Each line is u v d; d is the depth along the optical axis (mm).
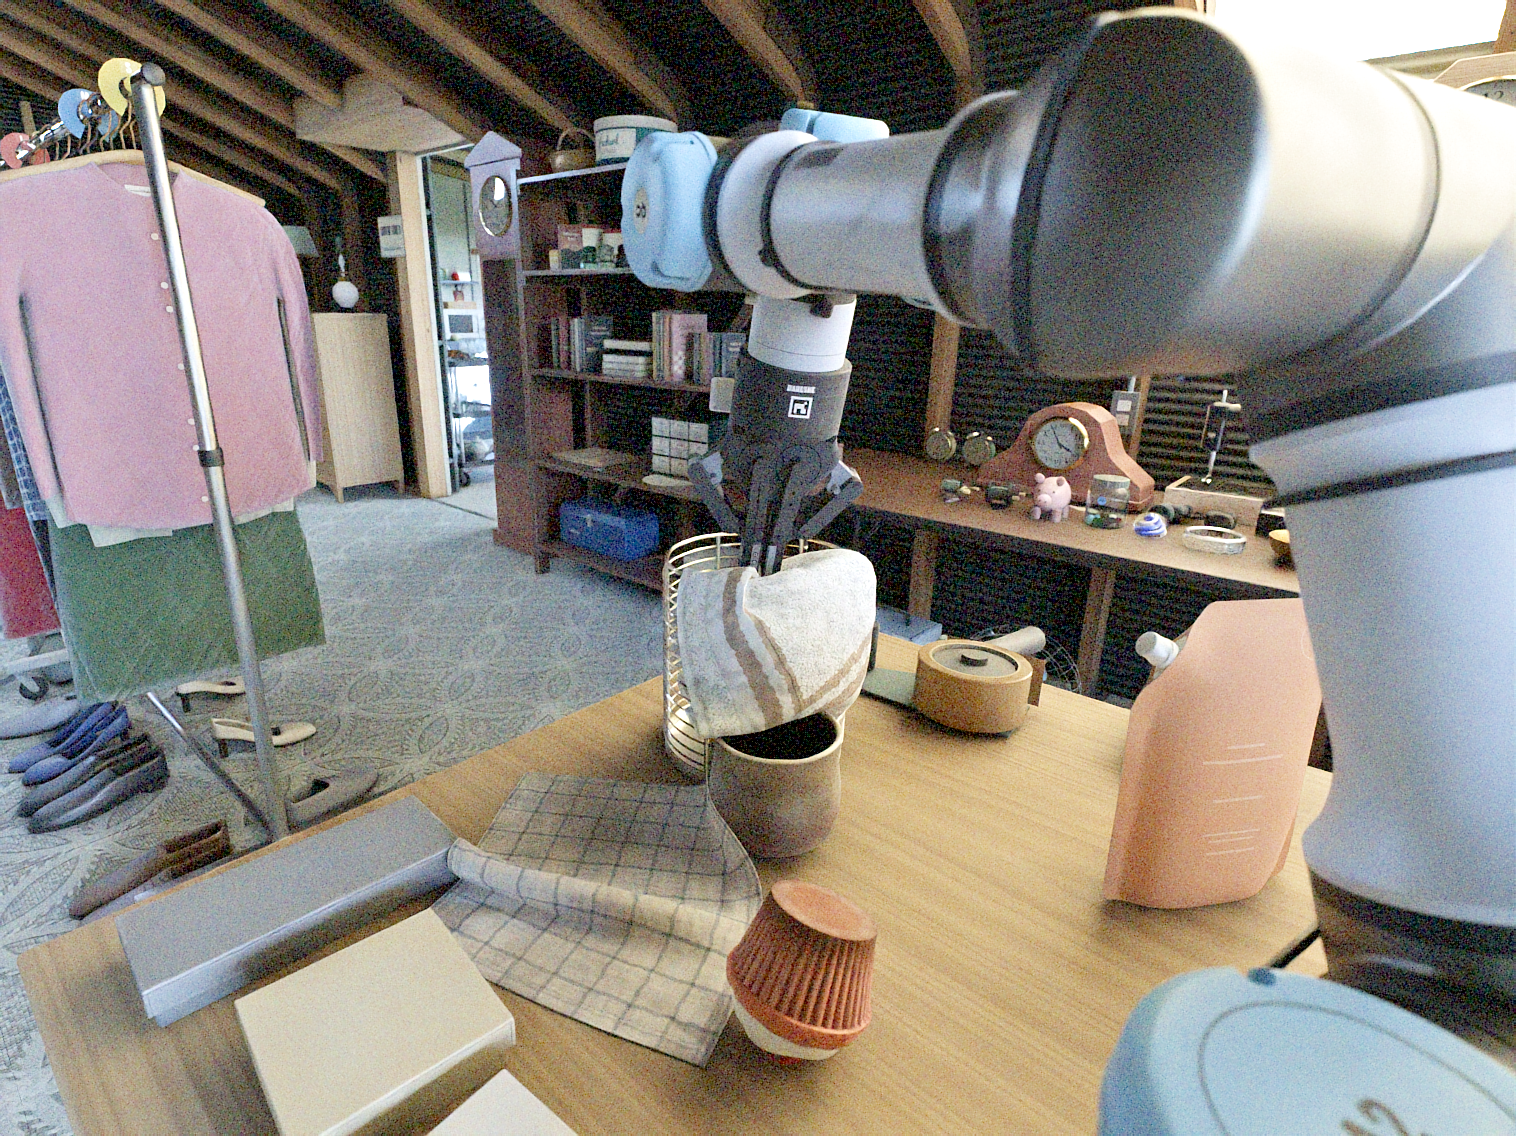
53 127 1611
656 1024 411
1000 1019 419
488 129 3807
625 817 578
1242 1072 163
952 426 2754
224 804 2018
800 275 304
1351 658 224
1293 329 183
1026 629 842
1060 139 172
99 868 1784
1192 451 2284
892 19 2448
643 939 462
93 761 2050
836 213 261
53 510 1395
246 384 1524
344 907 459
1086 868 534
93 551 1516
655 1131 359
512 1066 389
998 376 2609
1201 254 156
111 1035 402
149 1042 398
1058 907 499
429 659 2860
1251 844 486
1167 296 163
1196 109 152
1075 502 2108
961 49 2295
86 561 1513
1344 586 222
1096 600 2464
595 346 3356
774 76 2644
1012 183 185
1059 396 2494
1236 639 459
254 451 1562
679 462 3266
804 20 2574
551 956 453
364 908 468
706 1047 399
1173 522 1920
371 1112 338
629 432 3886
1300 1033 172
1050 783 630
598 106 3426
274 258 1513
